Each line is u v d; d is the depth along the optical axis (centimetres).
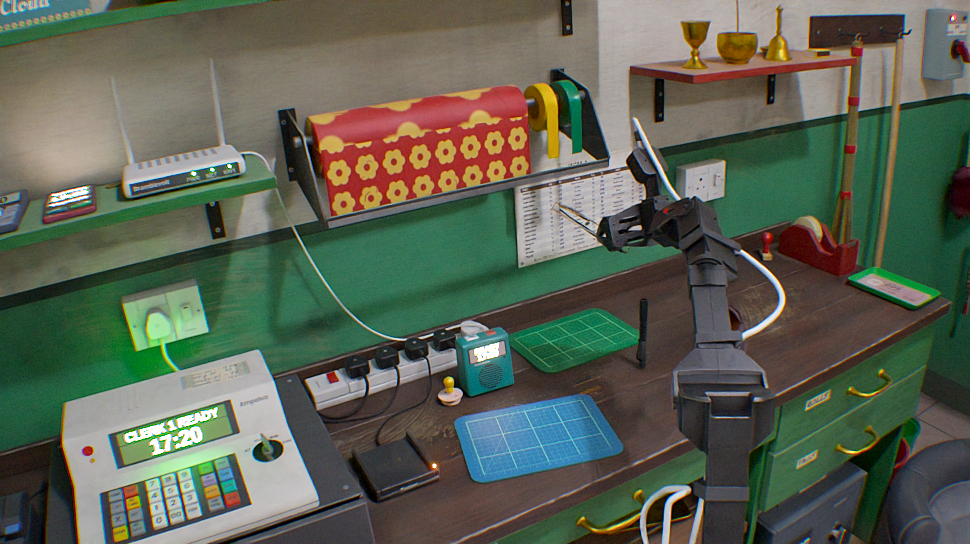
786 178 175.6
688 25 128.6
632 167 100.9
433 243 131.8
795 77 165.7
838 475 160.5
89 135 96.7
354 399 123.9
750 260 88.7
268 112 109.3
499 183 115.4
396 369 122.8
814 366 123.4
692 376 74.9
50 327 102.1
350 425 116.6
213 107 104.8
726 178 164.5
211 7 82.1
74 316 103.6
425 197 109.7
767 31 156.2
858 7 170.0
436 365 129.9
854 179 191.2
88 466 82.5
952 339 236.6
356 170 105.8
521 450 107.4
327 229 120.7
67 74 92.3
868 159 191.9
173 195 89.4
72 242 100.2
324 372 127.4
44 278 99.5
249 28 103.5
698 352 76.2
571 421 113.6
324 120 103.4
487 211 135.3
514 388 124.5
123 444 84.9
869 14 173.1
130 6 93.7
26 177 93.8
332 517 83.0
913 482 156.6
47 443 105.5
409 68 118.4
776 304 147.3
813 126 174.8
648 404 117.0
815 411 129.5
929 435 228.8
